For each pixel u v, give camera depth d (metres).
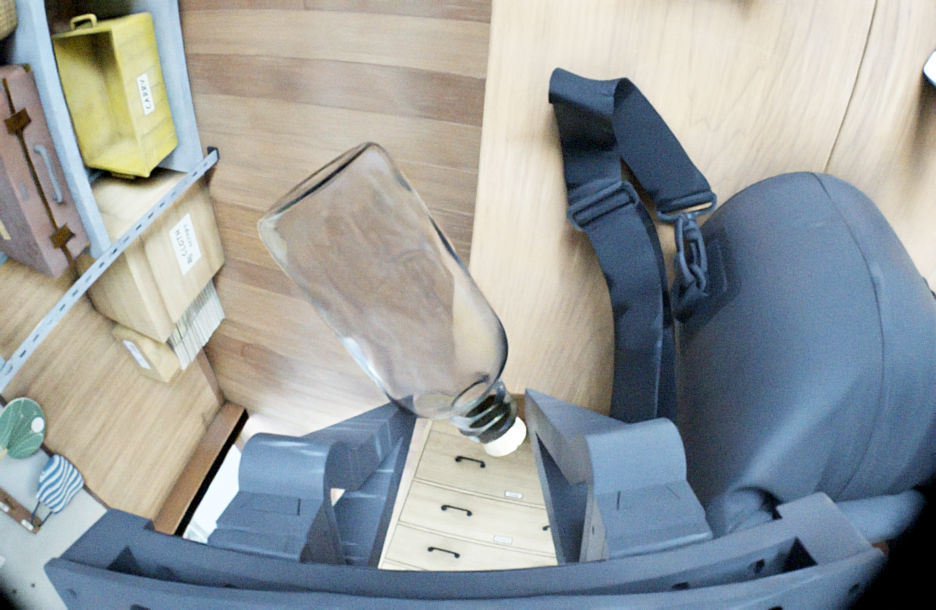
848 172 0.268
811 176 0.260
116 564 0.062
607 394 0.461
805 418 0.160
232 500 0.086
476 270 0.413
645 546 0.066
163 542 0.071
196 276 1.517
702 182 0.294
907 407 0.146
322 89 1.188
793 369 0.177
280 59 1.169
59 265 0.897
